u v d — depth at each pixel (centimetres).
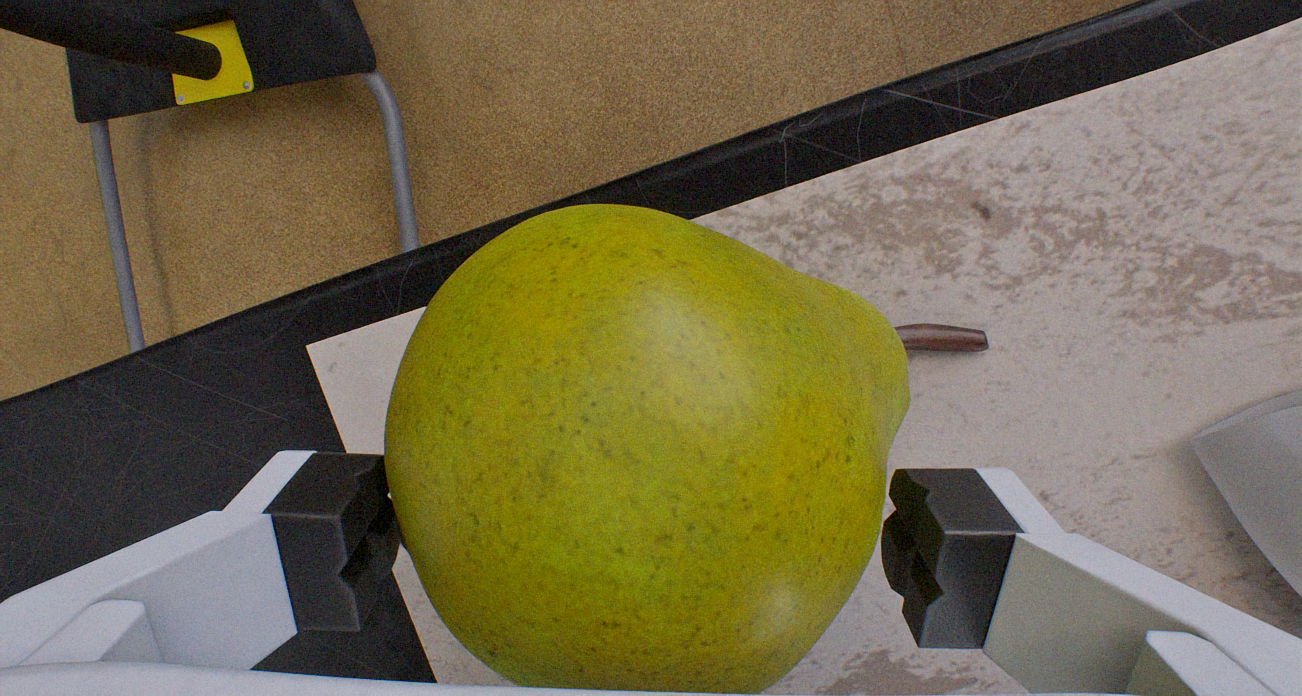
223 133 107.1
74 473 16.8
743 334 7.2
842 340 8.5
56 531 17.2
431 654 15.5
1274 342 11.4
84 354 119.8
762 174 12.6
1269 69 10.8
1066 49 11.3
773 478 6.8
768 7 90.1
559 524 6.7
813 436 7.2
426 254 14.1
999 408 12.4
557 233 8.1
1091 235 11.6
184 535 7.6
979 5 85.6
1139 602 6.7
